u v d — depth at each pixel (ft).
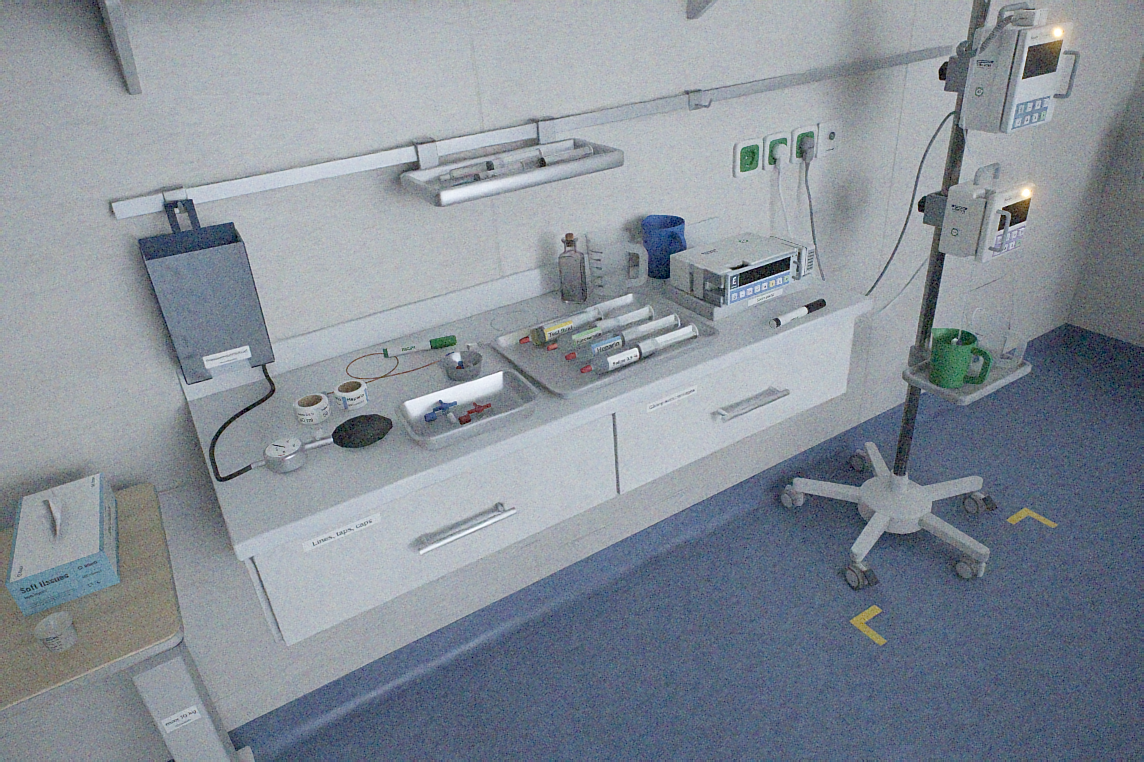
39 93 3.372
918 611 6.163
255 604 4.986
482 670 5.970
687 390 4.265
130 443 4.167
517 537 4.014
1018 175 7.771
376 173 4.300
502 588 6.150
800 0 5.411
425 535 3.680
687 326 4.319
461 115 4.429
